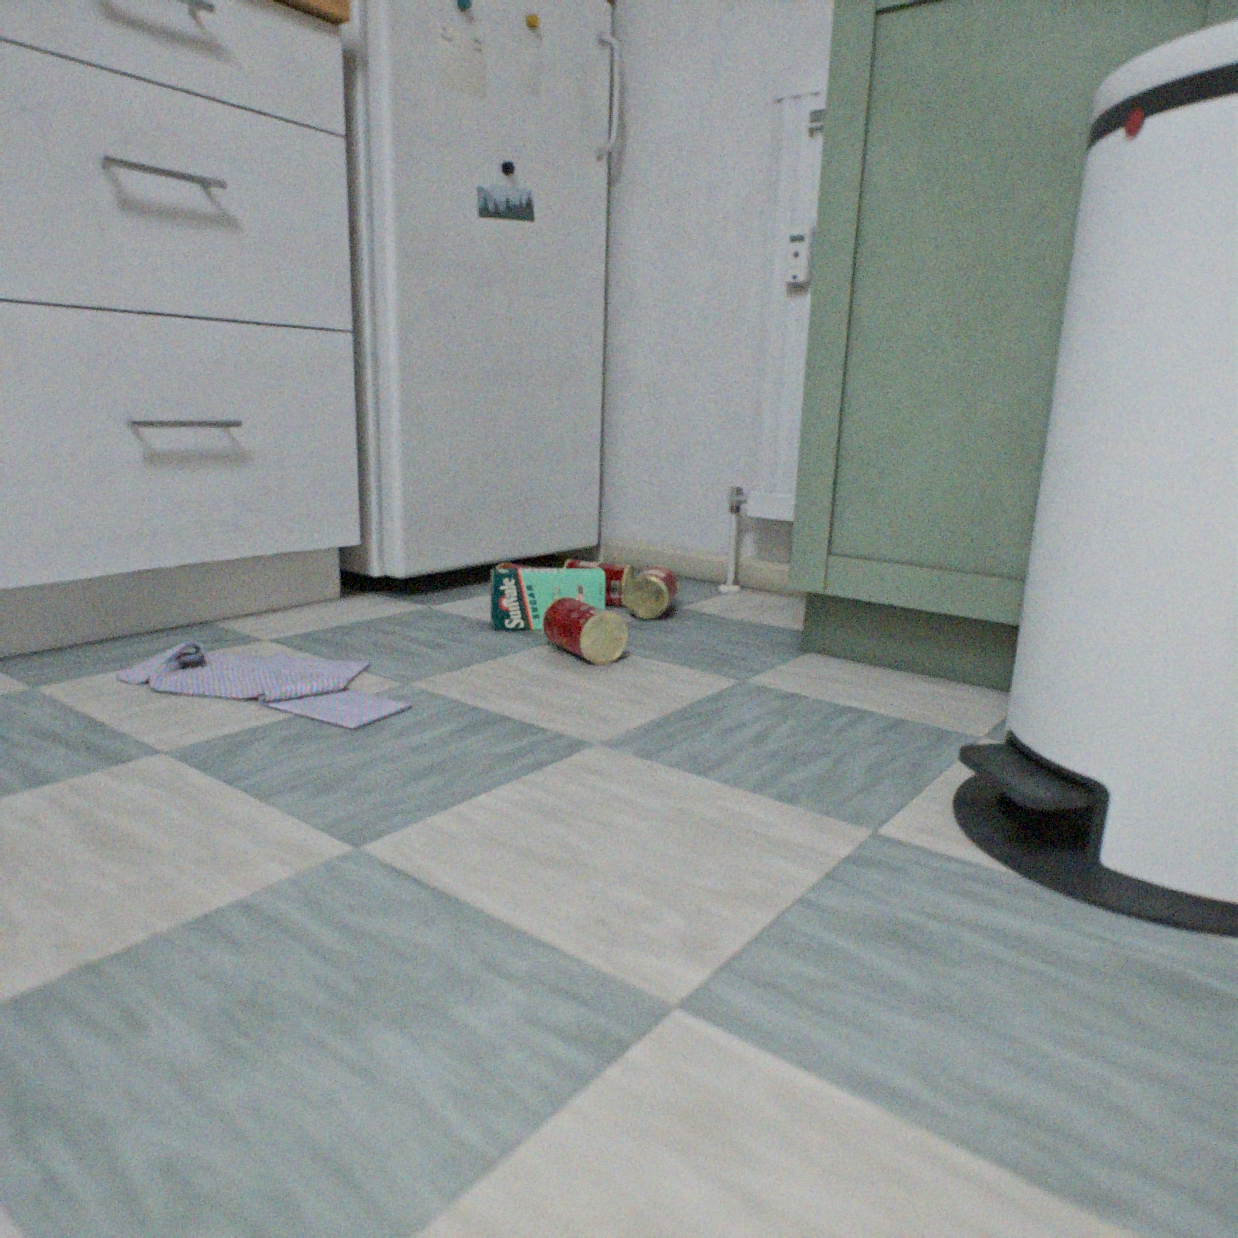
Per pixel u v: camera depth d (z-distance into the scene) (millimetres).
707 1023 539
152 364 1226
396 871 698
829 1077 499
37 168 1084
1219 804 650
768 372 1605
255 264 1315
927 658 1247
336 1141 446
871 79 1106
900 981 584
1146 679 665
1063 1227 411
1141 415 647
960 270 1083
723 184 1701
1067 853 731
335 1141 446
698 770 907
